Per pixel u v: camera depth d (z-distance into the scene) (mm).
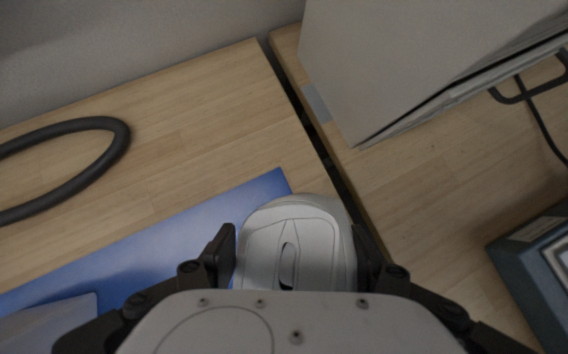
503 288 249
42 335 169
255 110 305
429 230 266
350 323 66
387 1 145
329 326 65
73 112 293
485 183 287
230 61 327
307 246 129
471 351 76
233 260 144
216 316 69
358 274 123
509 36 93
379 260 108
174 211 261
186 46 307
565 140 311
